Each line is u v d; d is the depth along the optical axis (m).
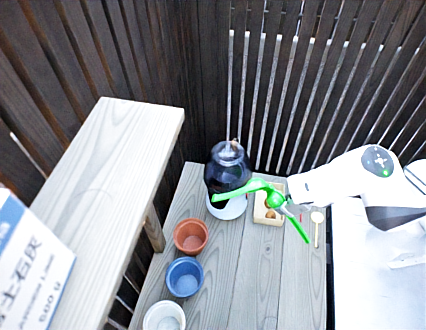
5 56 0.416
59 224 0.394
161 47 0.910
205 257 0.998
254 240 1.030
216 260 0.992
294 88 1.349
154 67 0.881
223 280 0.955
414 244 1.051
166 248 1.018
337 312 1.031
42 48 0.473
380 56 1.161
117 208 0.407
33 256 0.286
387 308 1.036
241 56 1.280
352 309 1.036
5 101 0.401
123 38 0.680
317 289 0.937
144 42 0.792
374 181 0.589
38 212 0.405
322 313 0.897
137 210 0.405
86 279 0.353
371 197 0.658
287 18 1.120
